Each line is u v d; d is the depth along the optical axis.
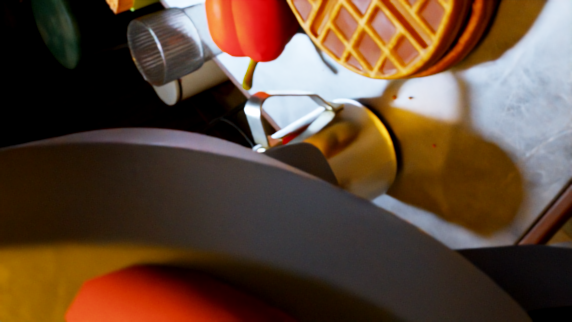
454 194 0.560
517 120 0.481
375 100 0.586
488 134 0.506
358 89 0.596
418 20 0.458
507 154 0.500
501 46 0.465
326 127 0.565
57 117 2.585
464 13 0.441
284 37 0.585
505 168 0.507
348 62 0.530
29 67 2.692
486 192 0.532
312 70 0.634
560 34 0.427
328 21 0.526
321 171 0.144
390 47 0.488
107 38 2.859
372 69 0.514
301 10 0.548
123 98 2.699
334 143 0.556
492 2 0.443
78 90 2.677
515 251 0.054
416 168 0.582
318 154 0.145
